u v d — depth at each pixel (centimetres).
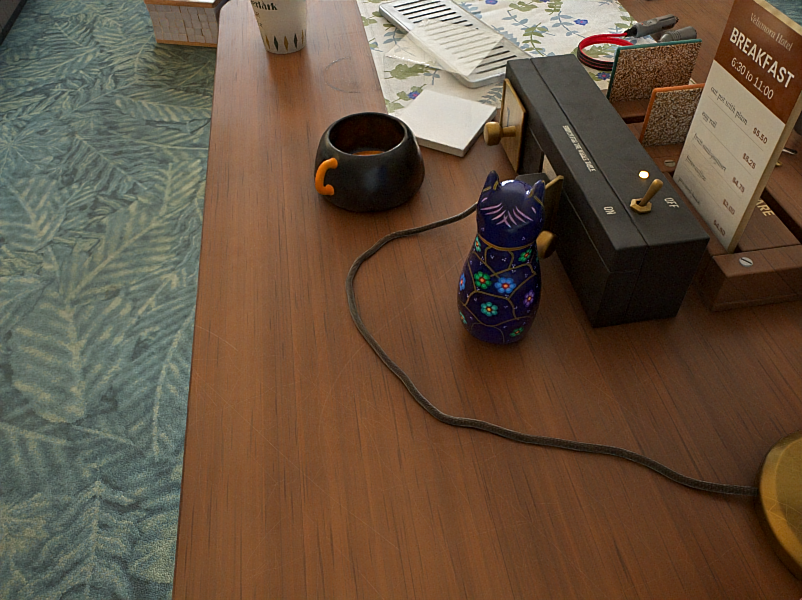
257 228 65.5
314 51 92.0
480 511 44.3
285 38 89.9
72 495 143.6
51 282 190.5
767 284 54.5
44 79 276.2
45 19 318.5
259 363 53.6
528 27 95.3
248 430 49.2
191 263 194.6
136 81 272.9
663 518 43.6
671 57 69.4
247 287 59.8
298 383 52.1
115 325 178.1
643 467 46.3
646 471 46.0
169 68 280.1
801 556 40.0
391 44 92.6
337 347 54.6
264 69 88.7
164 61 284.7
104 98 263.8
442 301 57.9
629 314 54.5
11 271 194.2
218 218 66.8
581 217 54.5
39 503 142.5
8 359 170.8
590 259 53.7
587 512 44.1
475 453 47.4
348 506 44.8
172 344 172.9
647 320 55.6
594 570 41.4
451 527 43.6
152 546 135.2
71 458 150.0
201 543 43.3
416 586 41.0
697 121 57.2
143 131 245.9
